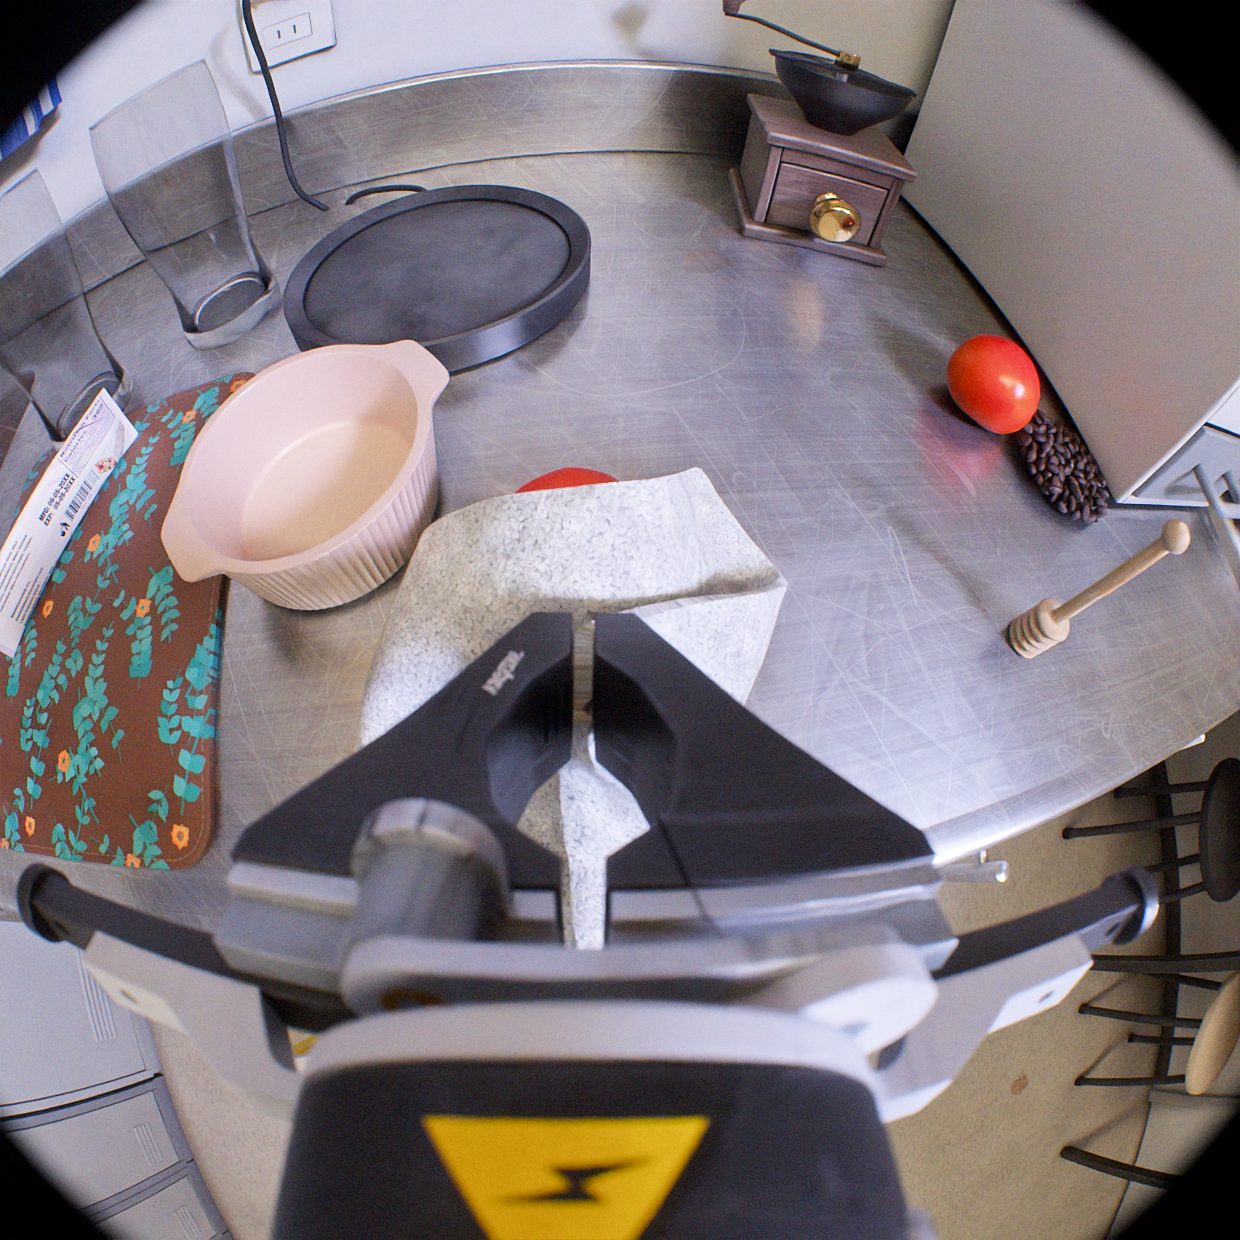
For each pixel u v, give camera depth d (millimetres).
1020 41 152
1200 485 218
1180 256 146
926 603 236
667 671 108
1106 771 209
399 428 238
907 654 227
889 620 232
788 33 208
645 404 265
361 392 228
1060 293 259
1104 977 873
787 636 227
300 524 225
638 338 282
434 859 52
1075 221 216
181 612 213
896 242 351
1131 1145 617
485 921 58
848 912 60
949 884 977
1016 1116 755
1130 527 266
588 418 260
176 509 181
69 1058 458
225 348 278
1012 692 223
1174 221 136
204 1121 687
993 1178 684
